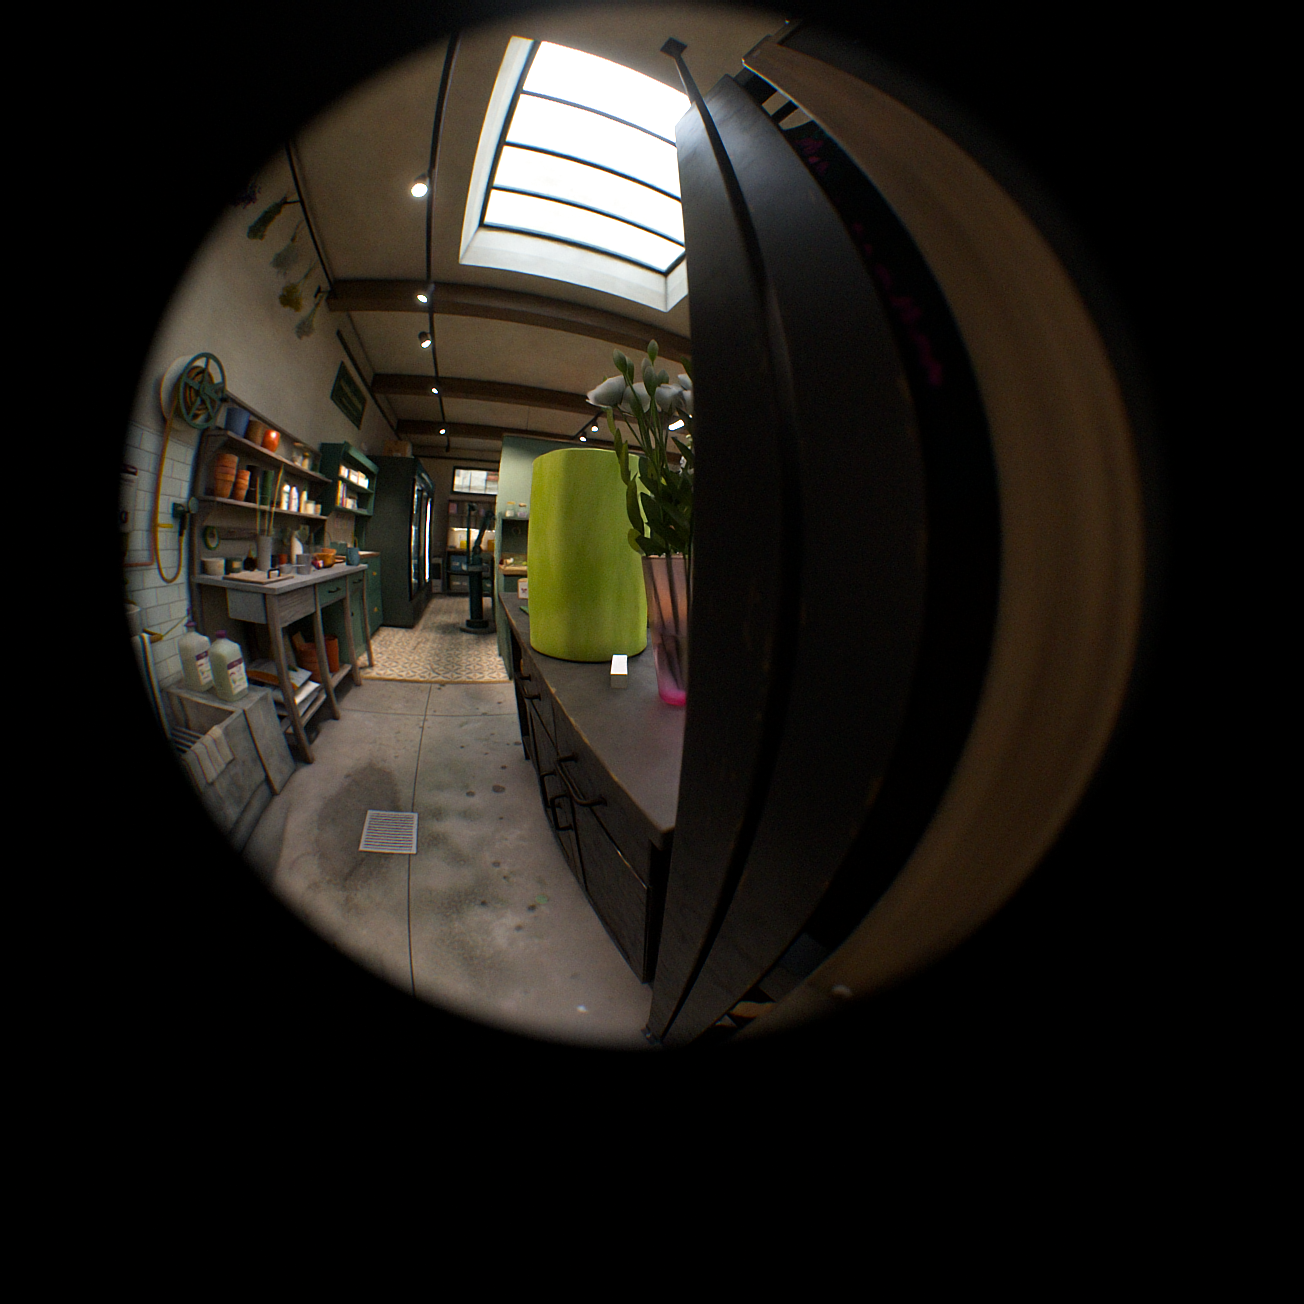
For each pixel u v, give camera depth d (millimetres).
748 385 117
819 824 68
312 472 1423
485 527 3687
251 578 630
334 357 1604
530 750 1163
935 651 98
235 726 293
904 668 62
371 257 1128
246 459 797
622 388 392
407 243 1153
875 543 76
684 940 98
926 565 61
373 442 3134
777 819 84
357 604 1747
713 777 115
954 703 84
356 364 2055
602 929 382
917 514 64
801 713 89
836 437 87
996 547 79
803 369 97
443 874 446
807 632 93
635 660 625
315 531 1662
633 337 2455
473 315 1919
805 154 132
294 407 1217
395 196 763
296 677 816
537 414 4626
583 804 317
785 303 100
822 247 80
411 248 1210
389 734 1115
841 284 77
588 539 610
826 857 60
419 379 2965
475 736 1374
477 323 2273
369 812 558
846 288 76
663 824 186
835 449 88
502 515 2835
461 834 658
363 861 339
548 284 1927
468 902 374
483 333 2444
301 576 994
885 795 97
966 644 85
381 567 2916
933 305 95
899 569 68
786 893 65
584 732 339
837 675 81
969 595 87
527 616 952
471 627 3420
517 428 5188
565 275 1911
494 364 3049
